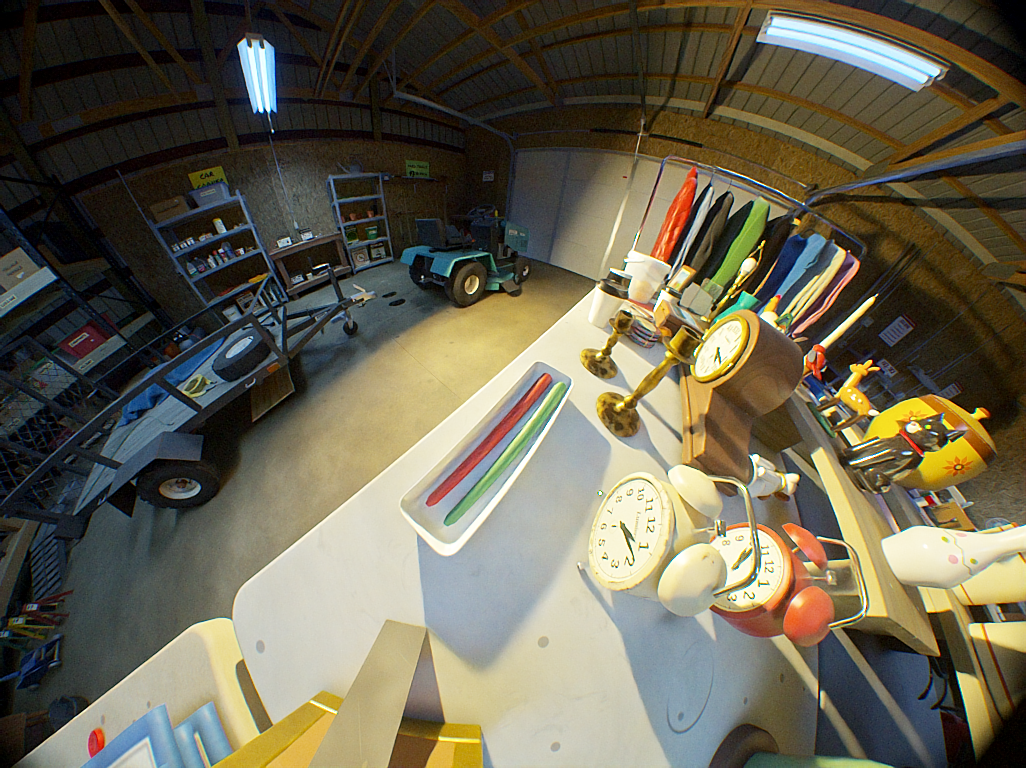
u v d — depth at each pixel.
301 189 1.567
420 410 1.053
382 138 1.902
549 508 0.170
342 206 2.228
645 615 0.077
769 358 0.119
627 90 0.936
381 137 1.843
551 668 0.056
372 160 2.040
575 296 2.471
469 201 3.996
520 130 2.203
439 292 2.205
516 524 0.158
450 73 0.994
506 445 0.221
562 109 1.642
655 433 0.235
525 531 0.153
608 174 1.948
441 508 0.164
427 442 0.218
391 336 1.530
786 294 0.406
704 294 1.952
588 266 3.194
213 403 0.440
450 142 2.765
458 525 0.153
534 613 0.095
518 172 2.802
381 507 0.156
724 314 0.429
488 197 3.632
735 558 0.061
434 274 1.804
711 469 0.155
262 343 0.662
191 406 0.344
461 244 1.707
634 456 0.210
